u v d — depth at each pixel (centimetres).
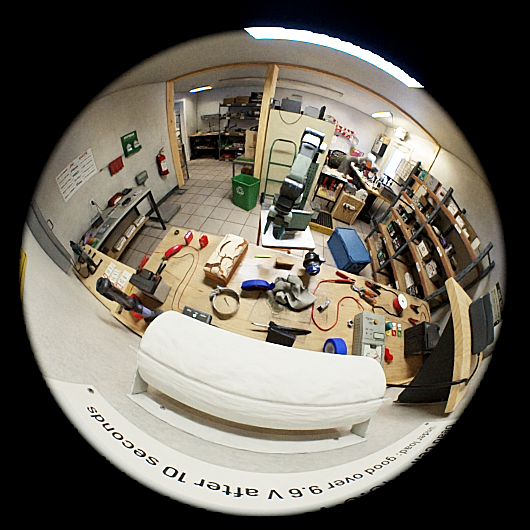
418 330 50.1
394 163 183.1
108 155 73.2
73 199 52.0
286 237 111.1
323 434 11.1
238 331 57.3
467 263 48.2
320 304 67.1
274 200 99.9
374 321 56.0
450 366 7.5
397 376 47.6
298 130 141.9
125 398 7.1
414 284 116.6
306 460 5.8
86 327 14.1
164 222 203.5
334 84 76.4
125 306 36.1
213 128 299.5
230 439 8.7
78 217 69.9
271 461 5.8
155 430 5.4
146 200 186.3
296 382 10.8
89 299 34.9
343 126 224.8
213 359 11.2
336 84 73.7
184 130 256.3
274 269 73.9
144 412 7.1
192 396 9.3
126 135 78.9
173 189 243.5
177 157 206.3
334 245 197.9
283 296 65.6
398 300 66.9
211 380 10.0
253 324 59.5
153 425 6.0
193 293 62.8
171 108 111.1
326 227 214.7
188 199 238.2
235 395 9.6
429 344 39.2
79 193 58.0
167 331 12.0
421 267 100.0
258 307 63.4
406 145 123.0
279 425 9.1
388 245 165.9
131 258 163.8
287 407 9.4
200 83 110.9
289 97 193.3
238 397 9.6
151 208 206.0
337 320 63.0
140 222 165.4
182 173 260.6
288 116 126.1
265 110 119.7
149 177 169.3
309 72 59.9
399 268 145.6
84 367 5.4
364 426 9.1
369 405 9.0
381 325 55.7
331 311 65.8
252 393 9.9
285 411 9.3
